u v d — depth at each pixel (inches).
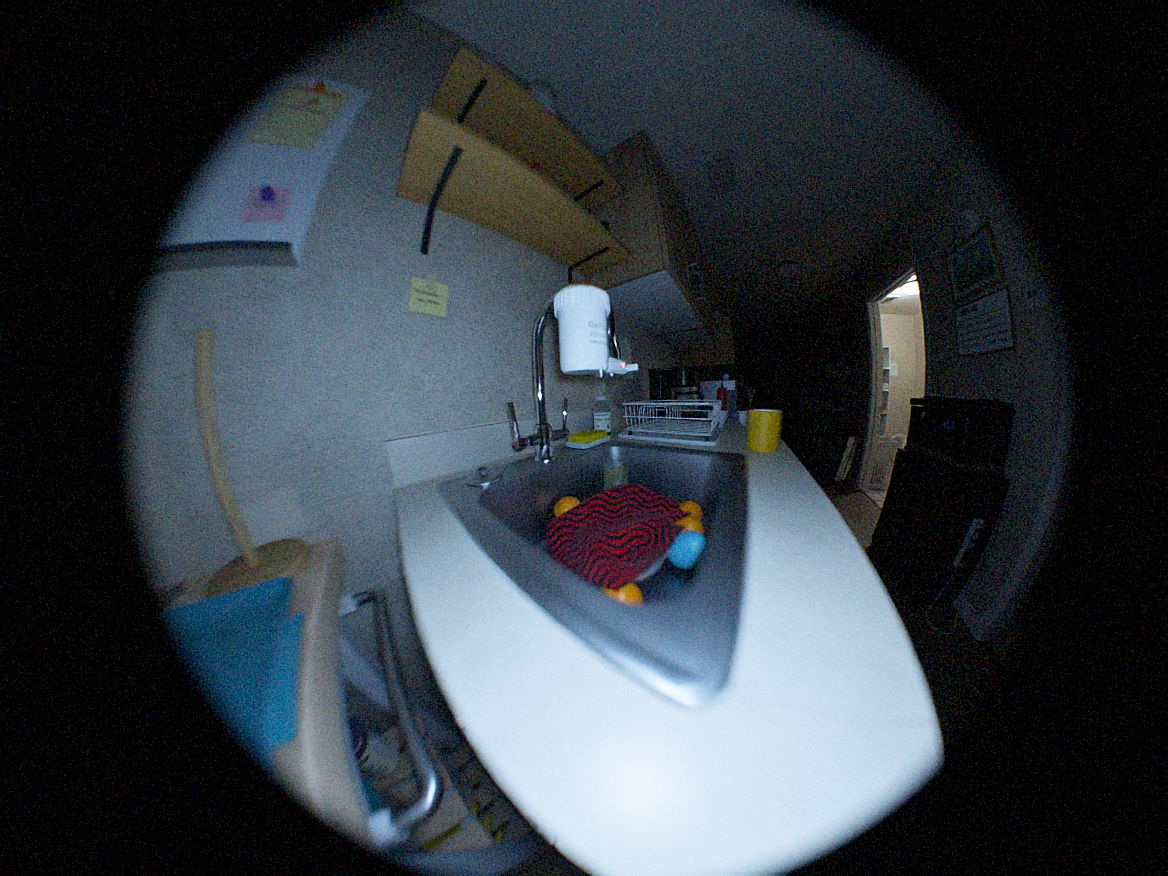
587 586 5.07
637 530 11.48
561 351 9.78
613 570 9.22
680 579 10.73
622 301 28.96
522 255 18.26
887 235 22.81
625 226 21.02
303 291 5.45
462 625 3.57
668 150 24.20
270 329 4.36
